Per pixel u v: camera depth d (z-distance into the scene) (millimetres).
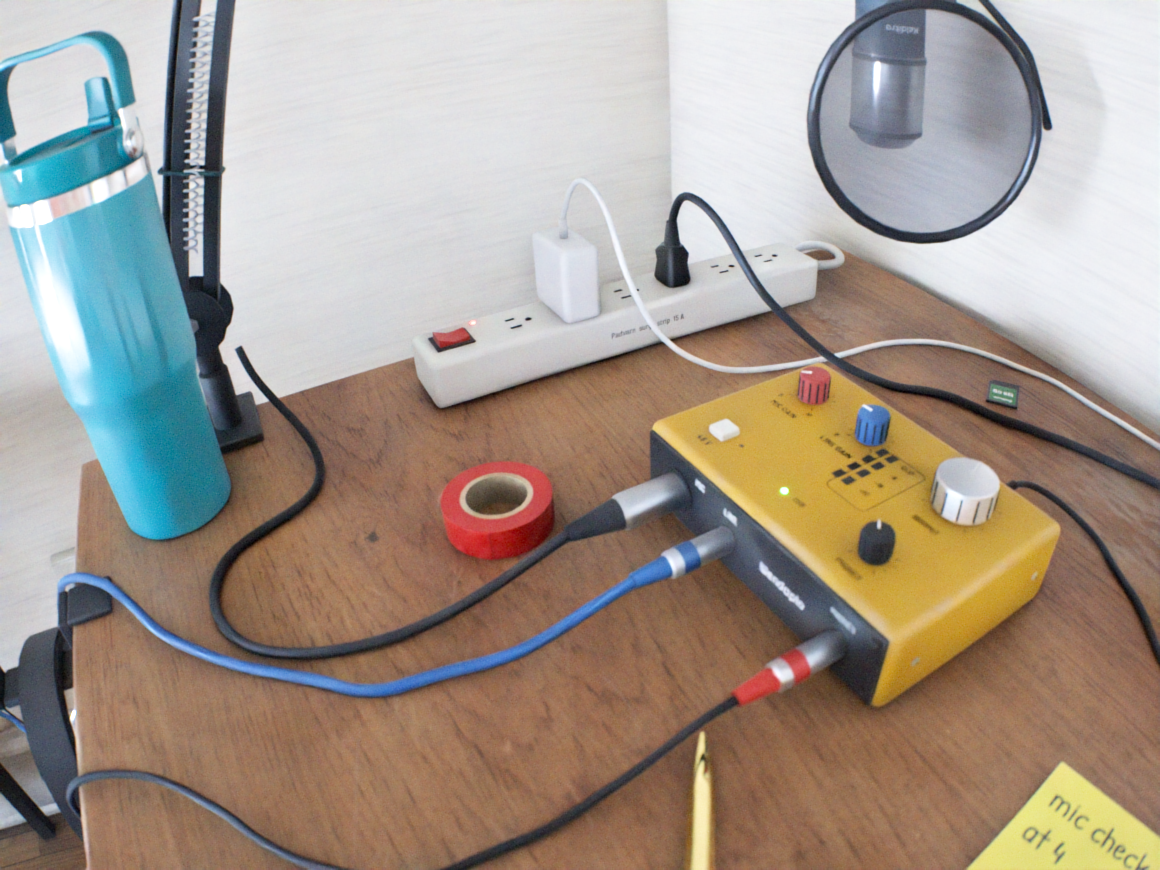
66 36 633
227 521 480
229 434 545
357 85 817
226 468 526
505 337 569
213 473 474
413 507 483
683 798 320
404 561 446
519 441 533
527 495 457
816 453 419
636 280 636
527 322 586
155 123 731
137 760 334
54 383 805
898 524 371
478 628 403
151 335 401
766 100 832
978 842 285
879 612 328
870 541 344
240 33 727
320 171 847
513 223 990
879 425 413
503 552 442
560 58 906
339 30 775
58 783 387
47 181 329
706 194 999
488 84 884
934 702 347
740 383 578
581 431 539
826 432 434
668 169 1050
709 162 969
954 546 355
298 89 789
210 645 396
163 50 695
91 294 367
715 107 919
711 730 347
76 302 366
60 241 346
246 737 349
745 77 849
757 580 397
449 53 845
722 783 324
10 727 968
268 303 894
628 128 993
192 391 447
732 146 916
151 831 303
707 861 285
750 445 428
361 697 369
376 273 940
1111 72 456
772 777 325
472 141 912
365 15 779
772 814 310
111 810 309
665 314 612
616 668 379
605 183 1019
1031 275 600
